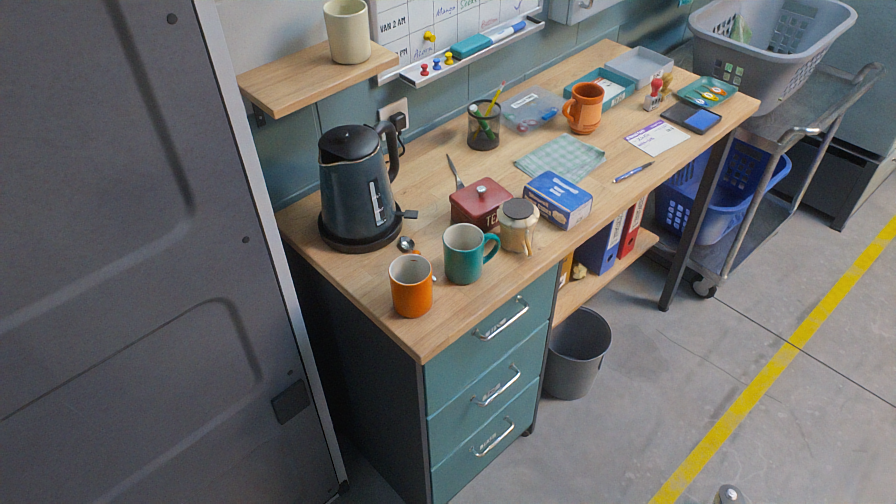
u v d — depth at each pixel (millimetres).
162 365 1067
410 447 1456
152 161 862
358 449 1881
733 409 2000
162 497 1231
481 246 1160
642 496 1804
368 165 1174
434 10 1379
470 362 1322
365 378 1452
